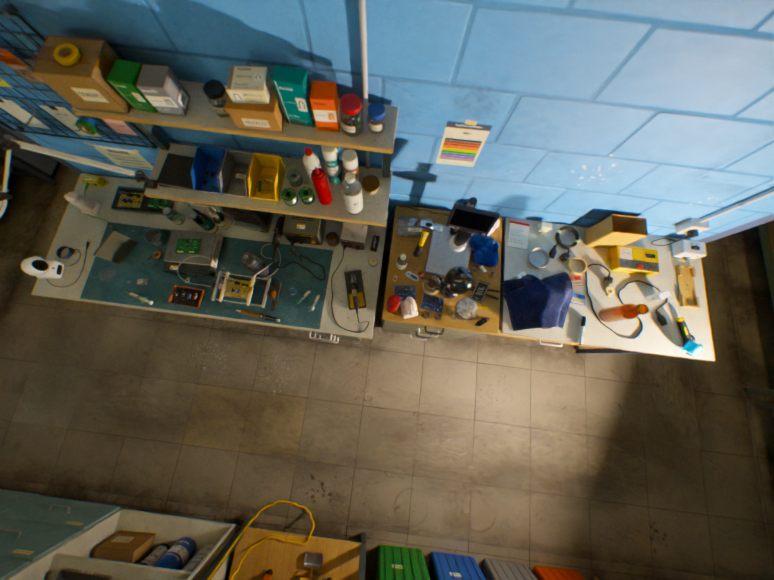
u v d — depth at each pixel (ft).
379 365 6.951
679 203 3.936
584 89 2.572
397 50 2.446
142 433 6.524
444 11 2.133
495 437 6.636
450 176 3.995
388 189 3.885
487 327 4.375
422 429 6.645
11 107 3.622
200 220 4.861
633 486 6.457
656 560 6.143
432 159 3.704
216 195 3.821
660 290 4.590
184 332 7.046
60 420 6.558
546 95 2.675
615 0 1.951
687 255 4.594
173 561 5.177
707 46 2.141
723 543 6.235
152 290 4.673
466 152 3.497
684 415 6.818
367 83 2.724
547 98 2.699
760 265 7.708
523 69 2.470
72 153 4.647
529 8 2.056
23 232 7.555
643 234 4.270
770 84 2.338
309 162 3.462
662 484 6.475
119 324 7.063
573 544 6.183
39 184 7.875
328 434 6.587
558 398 6.851
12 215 7.657
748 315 7.391
